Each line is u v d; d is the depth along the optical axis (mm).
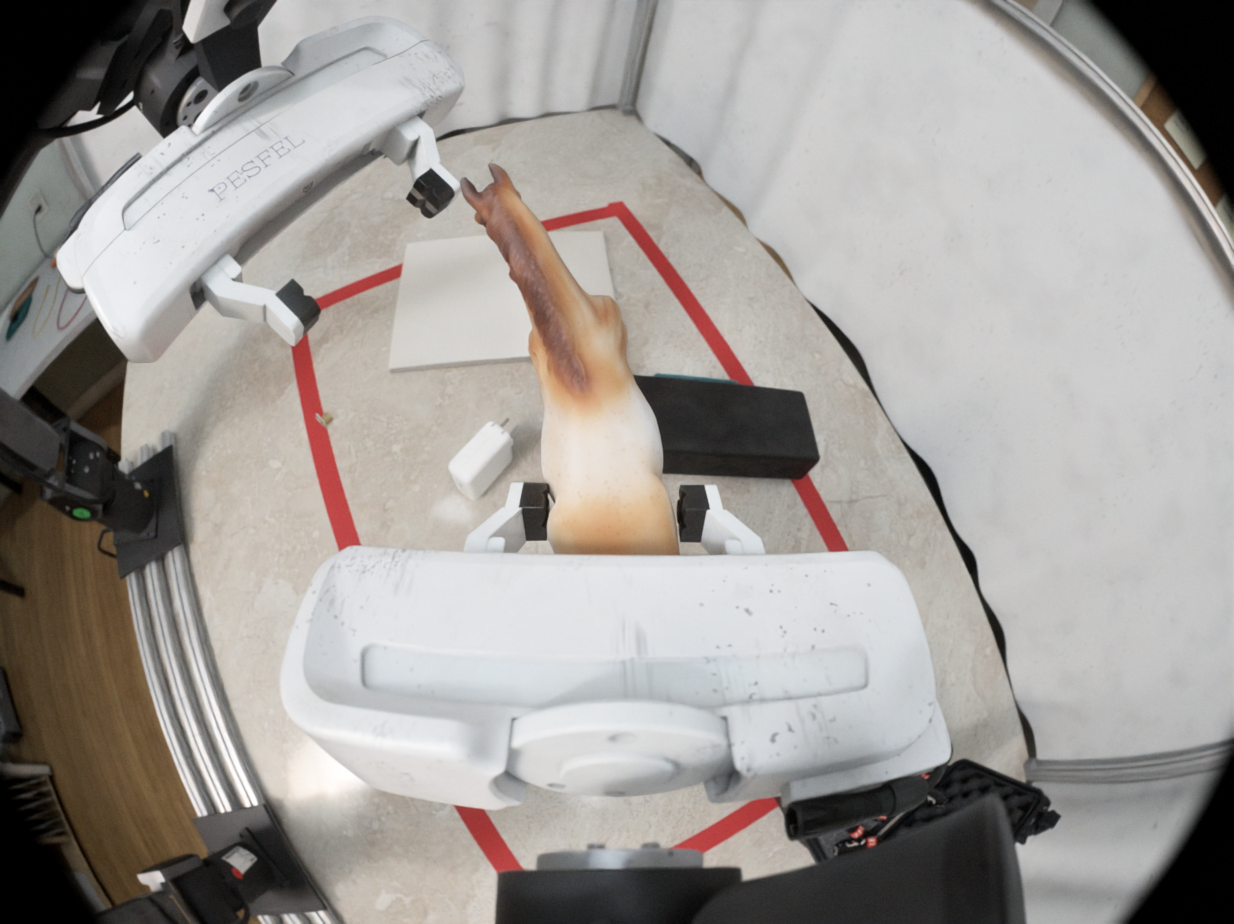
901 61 321
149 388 488
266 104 120
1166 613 243
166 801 784
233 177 116
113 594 976
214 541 443
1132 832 164
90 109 53
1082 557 372
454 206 654
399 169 680
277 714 395
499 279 596
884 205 473
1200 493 188
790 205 622
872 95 391
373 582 141
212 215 113
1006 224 337
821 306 666
